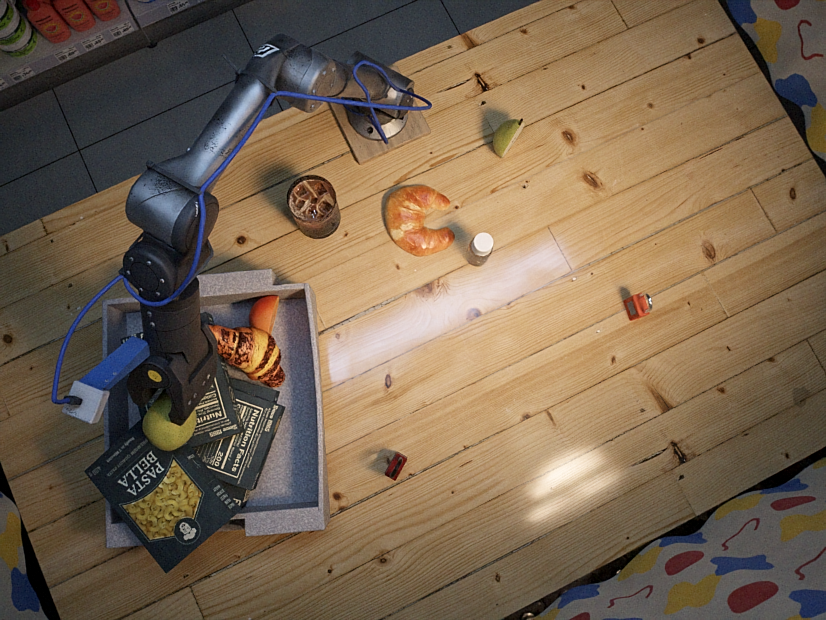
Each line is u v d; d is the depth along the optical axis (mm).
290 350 1123
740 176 1210
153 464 951
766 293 1175
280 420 1066
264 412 1037
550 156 1210
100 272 1160
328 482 1108
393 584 1083
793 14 1143
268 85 690
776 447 1131
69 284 1155
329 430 1122
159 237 660
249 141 1204
